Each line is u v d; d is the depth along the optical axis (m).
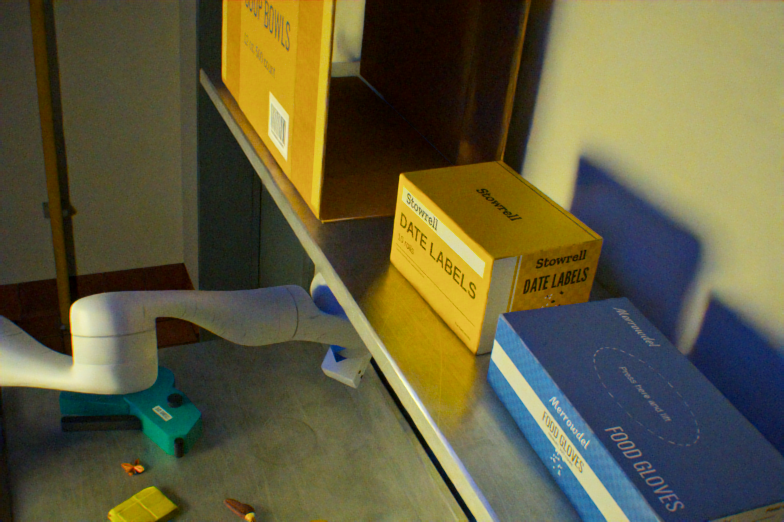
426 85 1.159
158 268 3.298
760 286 0.711
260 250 2.985
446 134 1.123
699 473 0.572
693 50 0.747
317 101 0.905
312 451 1.462
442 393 0.730
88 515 1.293
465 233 0.762
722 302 0.754
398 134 1.184
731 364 0.752
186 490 1.358
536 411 0.670
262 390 1.583
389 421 1.426
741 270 0.728
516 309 0.772
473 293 0.764
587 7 0.876
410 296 0.851
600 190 0.896
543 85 0.967
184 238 3.252
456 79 1.080
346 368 1.325
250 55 1.126
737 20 0.696
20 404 1.483
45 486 1.332
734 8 0.697
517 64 0.949
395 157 1.119
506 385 0.714
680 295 0.803
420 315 0.825
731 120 0.717
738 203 0.722
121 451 1.415
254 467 1.417
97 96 2.877
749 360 0.732
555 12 0.928
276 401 1.561
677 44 0.765
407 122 1.225
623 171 0.858
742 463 0.584
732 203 0.729
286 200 1.000
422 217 0.825
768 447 0.601
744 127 0.705
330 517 1.342
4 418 1.451
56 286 3.167
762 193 0.697
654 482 0.561
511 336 0.698
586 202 0.921
